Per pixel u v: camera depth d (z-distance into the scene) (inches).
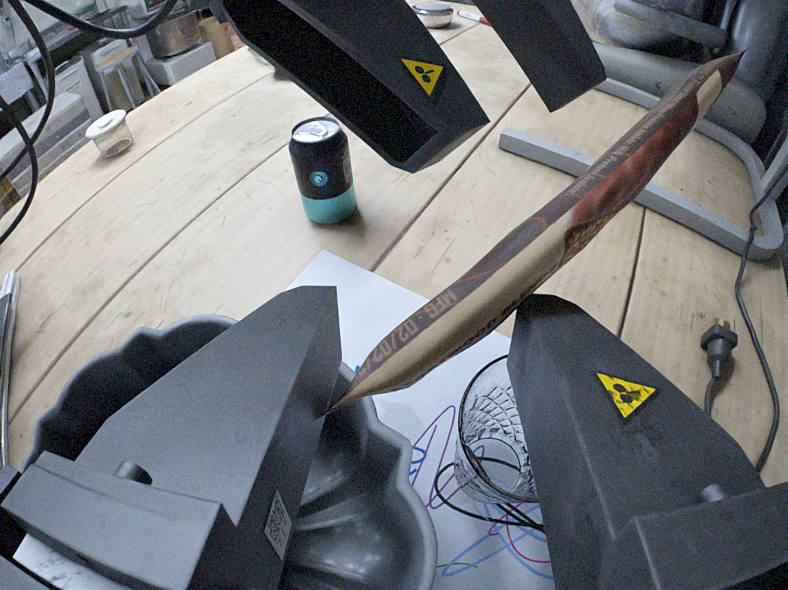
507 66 26.13
